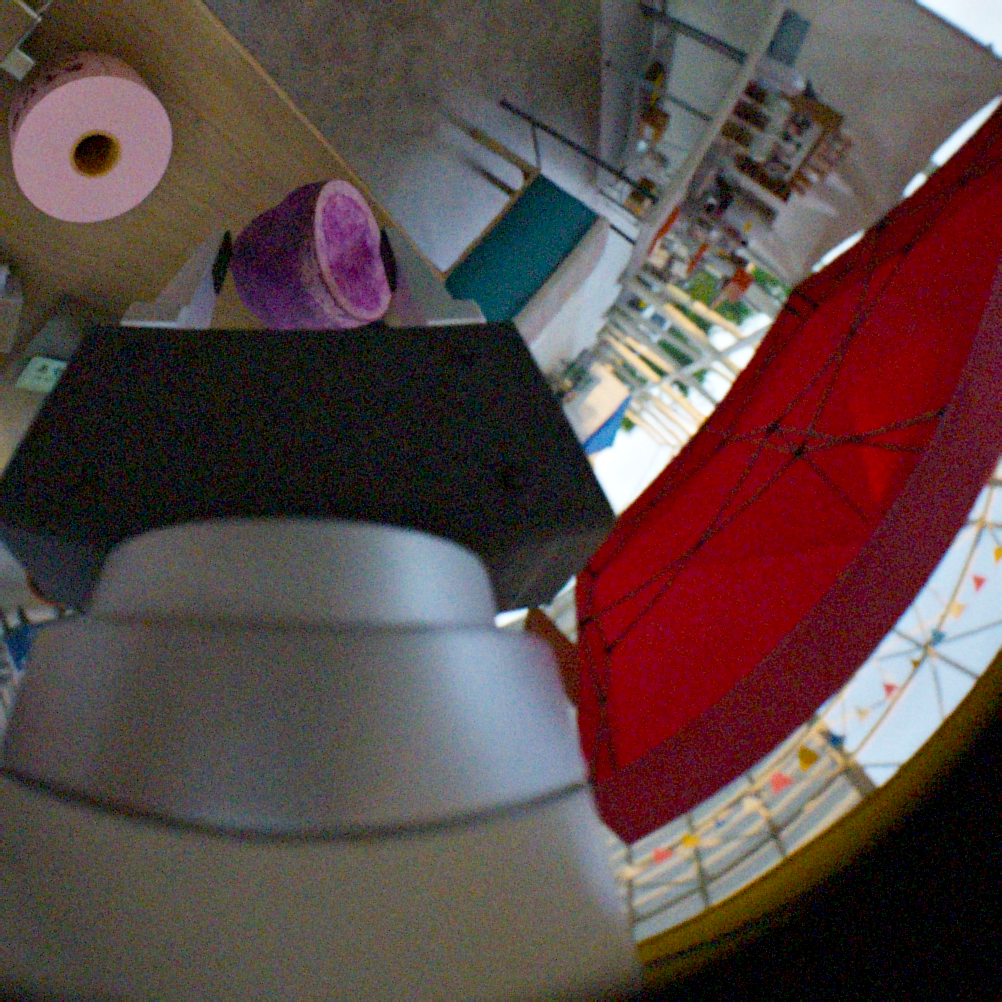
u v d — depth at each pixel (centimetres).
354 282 18.0
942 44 78.6
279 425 8.2
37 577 6.6
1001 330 40.5
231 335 10.8
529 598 6.6
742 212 236.4
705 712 51.7
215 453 7.6
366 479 7.0
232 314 44.1
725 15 191.4
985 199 80.1
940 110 93.2
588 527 5.6
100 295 33.6
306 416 8.4
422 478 7.0
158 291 36.9
